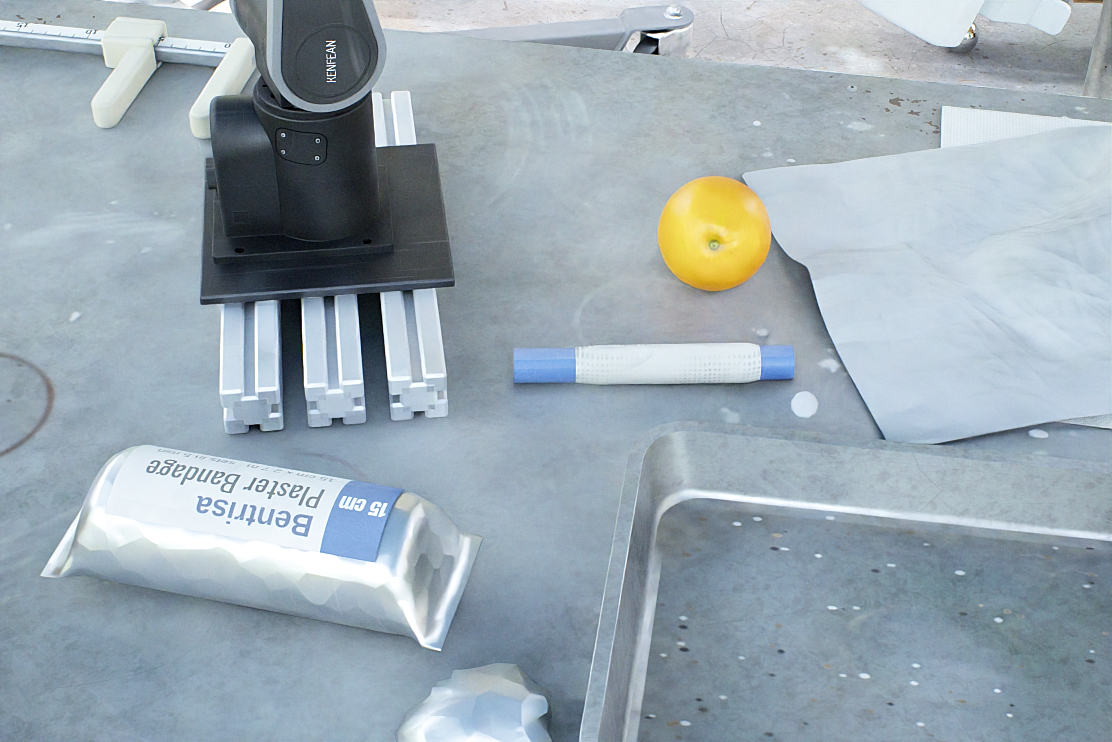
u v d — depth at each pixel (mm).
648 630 822
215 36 1244
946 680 802
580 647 818
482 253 1051
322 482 815
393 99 1124
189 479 813
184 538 804
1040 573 853
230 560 801
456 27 2833
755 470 879
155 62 1203
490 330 995
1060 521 868
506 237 1063
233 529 799
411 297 976
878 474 870
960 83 2713
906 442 867
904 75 2730
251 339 947
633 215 1082
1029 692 797
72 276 1030
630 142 1144
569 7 2886
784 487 881
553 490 897
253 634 822
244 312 964
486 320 1002
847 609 834
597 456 917
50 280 1027
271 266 977
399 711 788
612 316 1006
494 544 868
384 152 1065
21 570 852
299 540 794
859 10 2886
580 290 1024
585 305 1013
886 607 835
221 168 960
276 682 801
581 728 732
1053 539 869
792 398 953
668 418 940
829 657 812
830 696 794
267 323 949
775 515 882
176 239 1059
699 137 1149
